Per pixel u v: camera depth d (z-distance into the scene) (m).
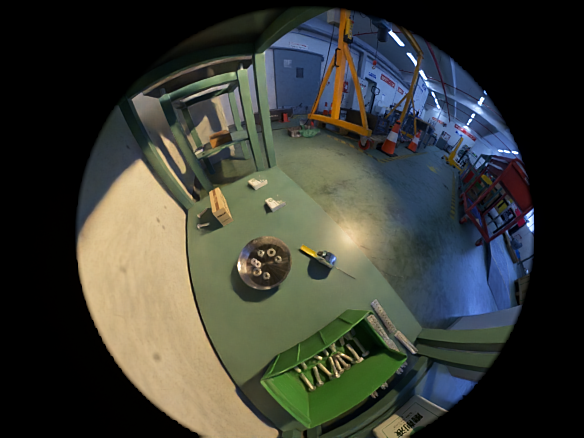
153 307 0.122
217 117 0.692
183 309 0.213
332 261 0.304
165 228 0.284
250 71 1.259
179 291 0.238
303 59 1.343
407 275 0.472
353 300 0.289
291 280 0.318
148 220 0.202
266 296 0.293
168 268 0.235
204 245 0.362
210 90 0.441
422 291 0.421
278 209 0.448
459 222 0.684
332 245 0.375
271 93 2.055
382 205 0.712
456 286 0.395
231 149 1.048
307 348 0.173
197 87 0.178
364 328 0.234
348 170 0.914
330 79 2.176
